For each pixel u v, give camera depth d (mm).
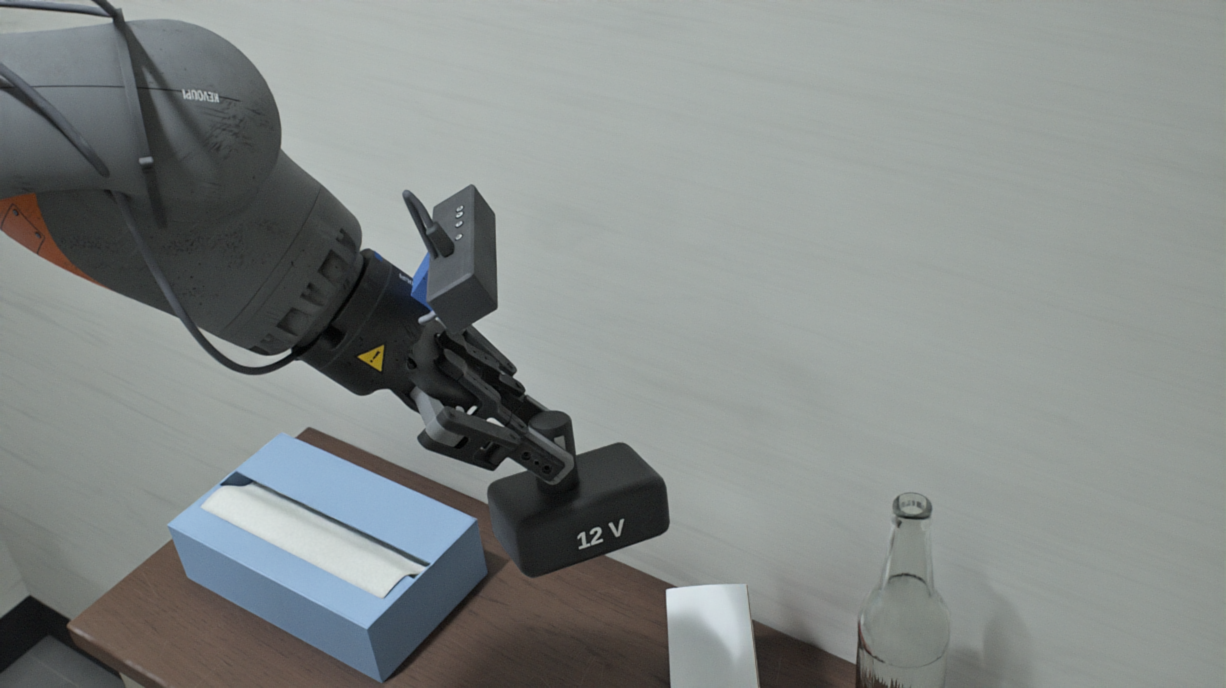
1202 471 837
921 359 916
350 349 749
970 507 966
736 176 921
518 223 1076
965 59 776
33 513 2102
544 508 821
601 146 978
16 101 606
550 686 1140
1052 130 769
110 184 628
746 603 1095
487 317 1166
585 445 1187
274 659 1188
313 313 728
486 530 1295
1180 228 758
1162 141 736
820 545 1081
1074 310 826
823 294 934
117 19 648
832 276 921
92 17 1259
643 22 894
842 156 862
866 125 839
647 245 1006
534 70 974
